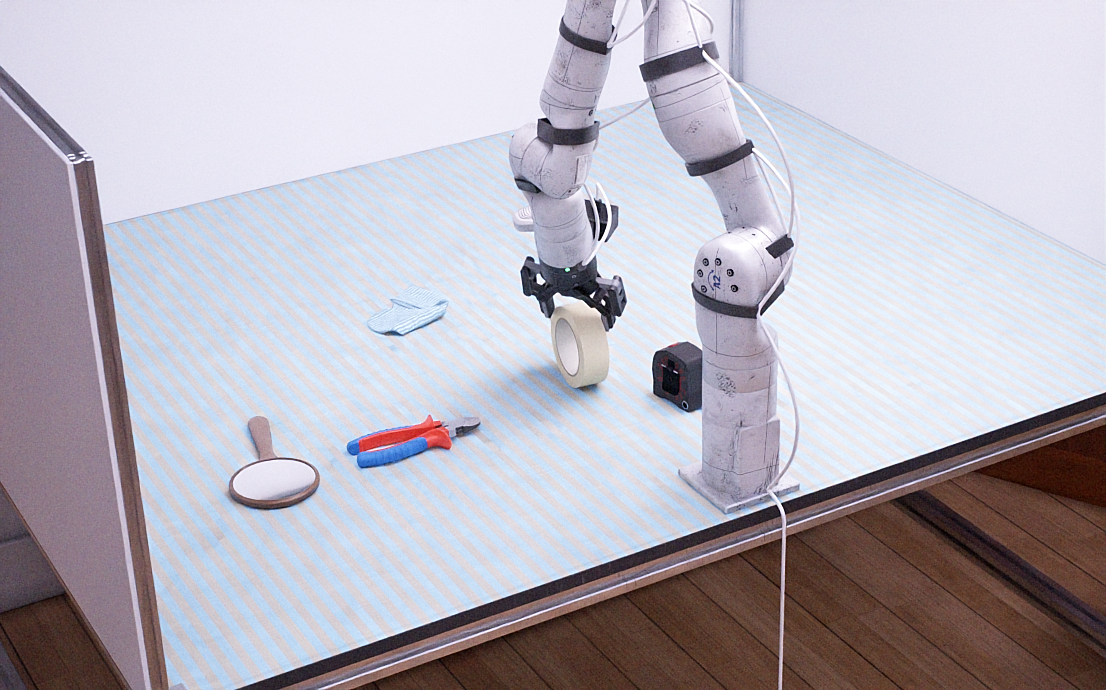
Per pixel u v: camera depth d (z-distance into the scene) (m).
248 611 2.338
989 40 3.198
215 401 2.789
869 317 2.958
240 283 3.124
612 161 3.520
